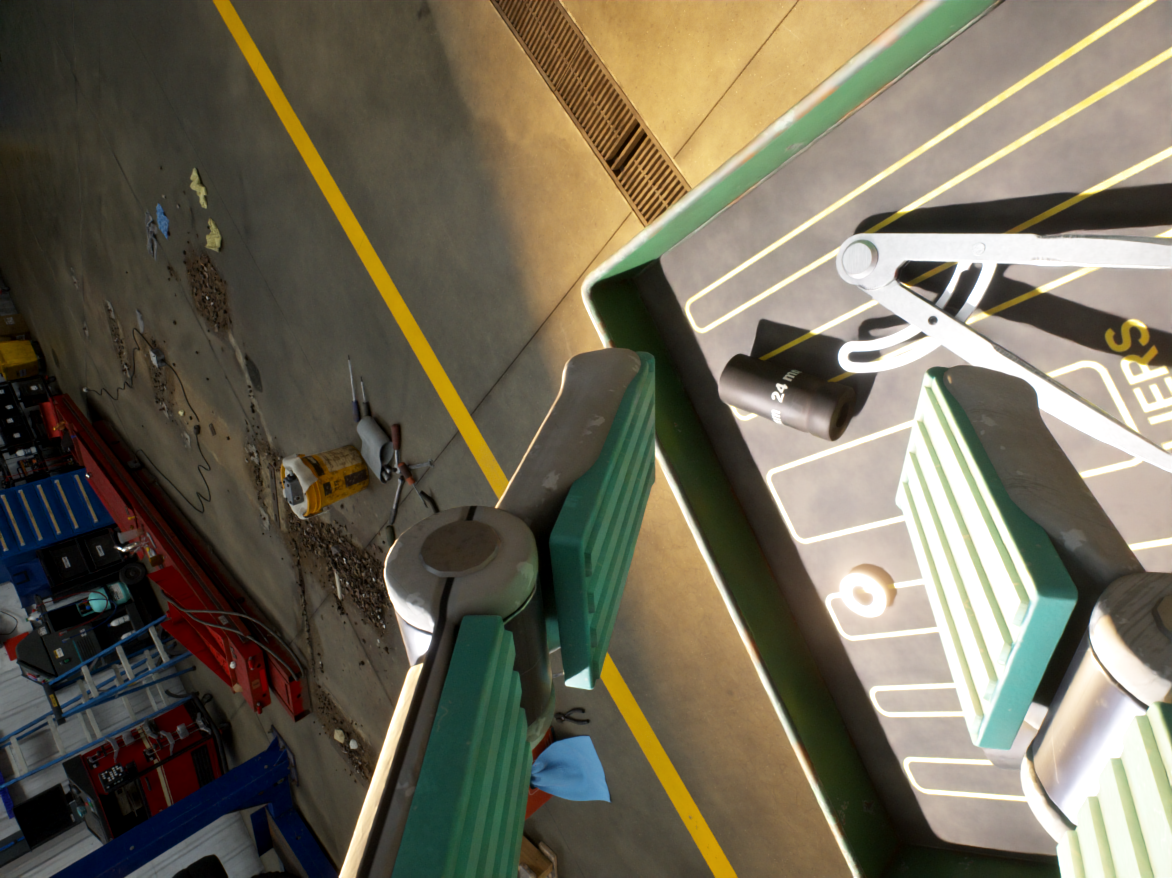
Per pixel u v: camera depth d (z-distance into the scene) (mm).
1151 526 333
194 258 3688
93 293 5598
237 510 4436
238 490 4299
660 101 1435
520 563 65
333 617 3721
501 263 1934
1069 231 324
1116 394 328
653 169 1495
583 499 75
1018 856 428
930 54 346
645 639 1946
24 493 7462
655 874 2236
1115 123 302
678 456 484
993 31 324
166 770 6224
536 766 2373
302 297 2893
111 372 5955
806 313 428
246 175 2947
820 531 464
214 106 2980
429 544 67
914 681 445
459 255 2059
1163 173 296
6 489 7396
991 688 69
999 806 428
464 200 1972
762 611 483
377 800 54
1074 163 316
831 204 399
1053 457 78
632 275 513
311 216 2641
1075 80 308
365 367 2673
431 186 2062
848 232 396
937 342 362
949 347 350
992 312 355
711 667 1791
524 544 68
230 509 4544
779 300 438
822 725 481
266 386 3469
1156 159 295
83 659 6875
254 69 2633
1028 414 86
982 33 327
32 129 5499
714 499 492
